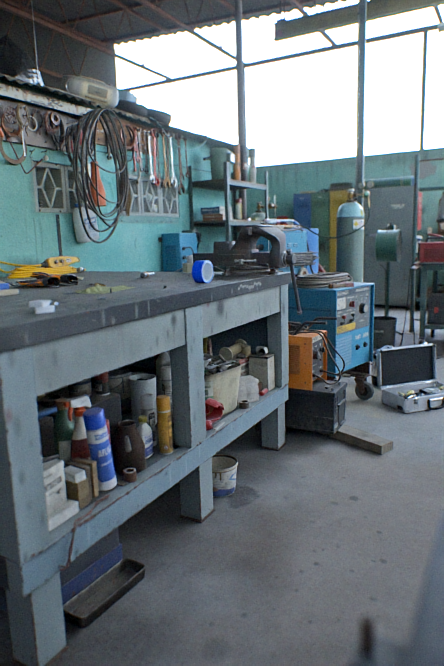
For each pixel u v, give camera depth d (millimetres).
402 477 2490
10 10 6552
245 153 5138
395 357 3632
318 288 3295
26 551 1327
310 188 8712
